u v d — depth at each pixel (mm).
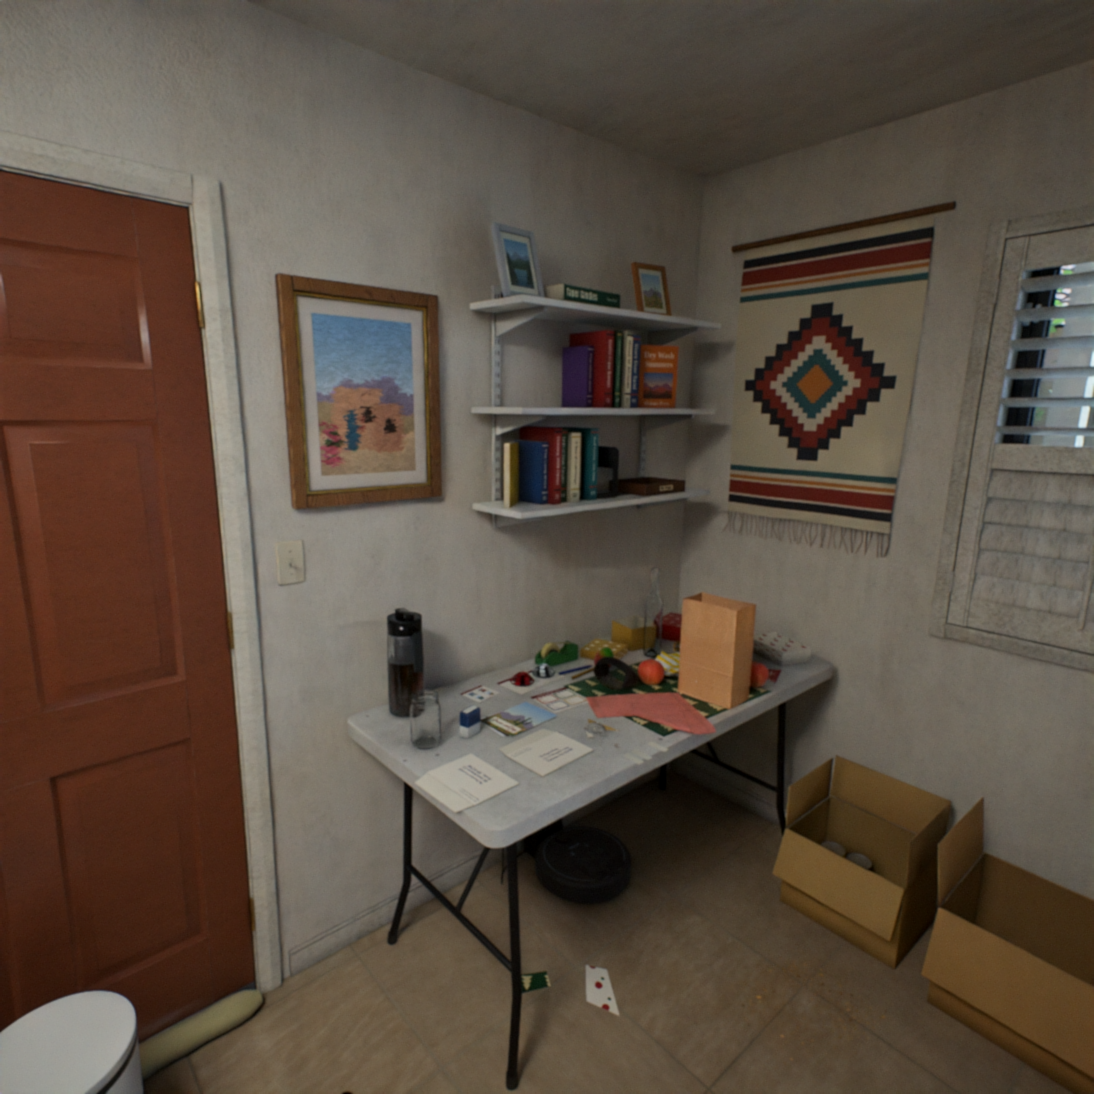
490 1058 1738
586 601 2543
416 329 1882
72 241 1378
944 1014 1893
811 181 2288
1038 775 2024
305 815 1922
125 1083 1304
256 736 1772
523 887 2332
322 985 1946
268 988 1924
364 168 1732
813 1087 1685
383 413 1857
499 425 2090
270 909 1883
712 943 2108
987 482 1984
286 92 1588
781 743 2415
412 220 1838
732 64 1743
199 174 1500
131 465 1506
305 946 1990
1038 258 1840
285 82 1583
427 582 2060
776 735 2656
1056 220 1804
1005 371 1901
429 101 1817
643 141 2235
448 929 2147
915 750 2272
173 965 1754
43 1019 1350
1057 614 1904
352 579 1894
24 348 1363
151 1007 1737
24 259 1342
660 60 1723
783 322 2402
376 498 1869
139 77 1408
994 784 2113
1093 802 1938
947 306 2038
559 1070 1710
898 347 2136
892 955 2027
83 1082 1235
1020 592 1966
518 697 2064
